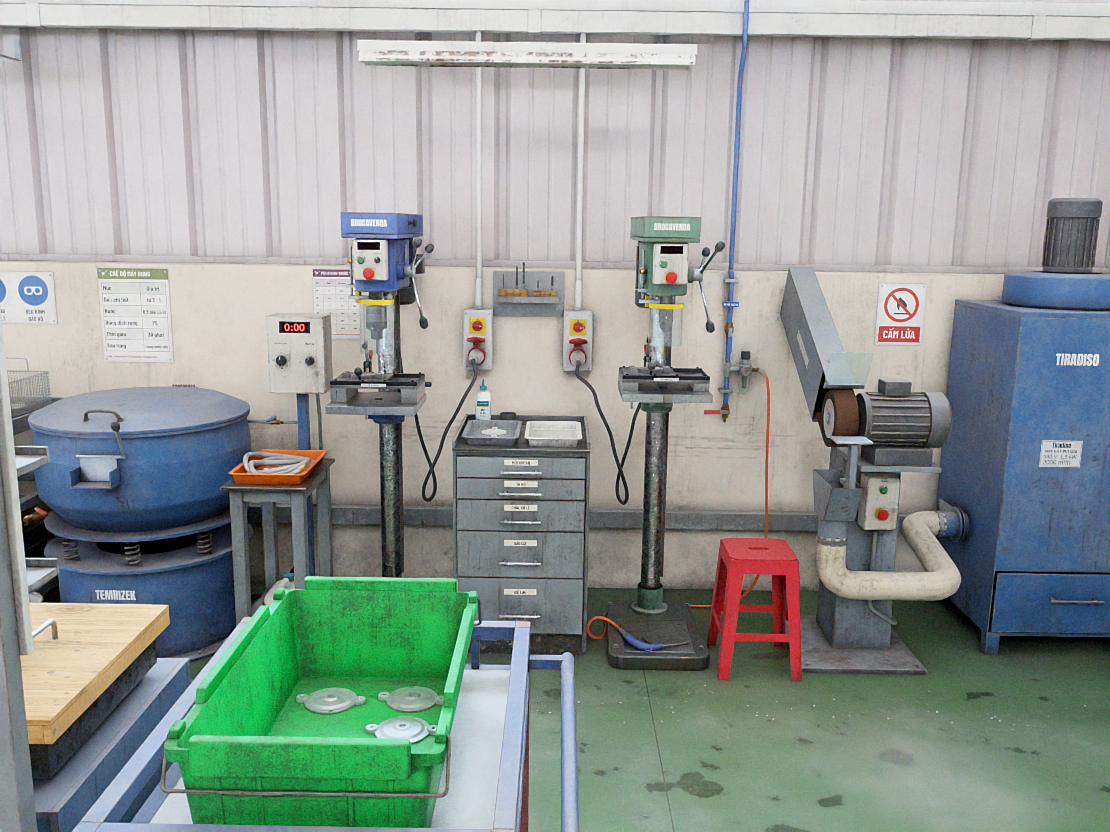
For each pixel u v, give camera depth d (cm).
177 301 416.0
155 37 411.2
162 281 413.9
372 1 390.7
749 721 323.1
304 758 129.7
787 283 402.3
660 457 385.9
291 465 350.9
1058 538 366.5
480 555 359.4
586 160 420.1
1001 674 359.6
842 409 333.5
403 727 170.0
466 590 362.1
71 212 425.7
